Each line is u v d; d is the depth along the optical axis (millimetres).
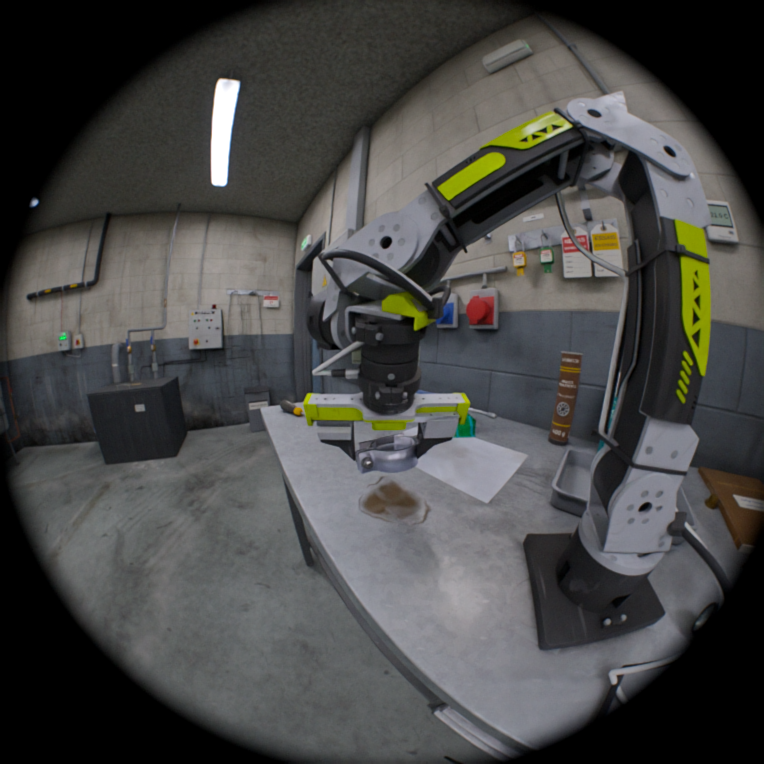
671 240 57
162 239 1558
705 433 202
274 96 647
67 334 876
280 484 1497
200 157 960
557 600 112
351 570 185
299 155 1324
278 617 539
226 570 690
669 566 82
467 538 230
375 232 158
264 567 779
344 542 224
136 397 1269
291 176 1601
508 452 448
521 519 249
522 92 340
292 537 1017
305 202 2115
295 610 592
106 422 1046
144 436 1330
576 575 113
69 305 857
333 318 196
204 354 2197
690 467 221
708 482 145
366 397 221
